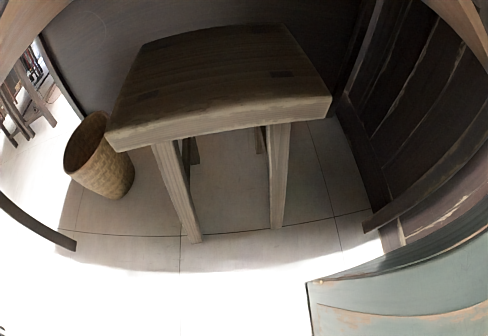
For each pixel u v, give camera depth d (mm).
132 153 735
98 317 403
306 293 488
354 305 218
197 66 245
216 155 727
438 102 273
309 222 597
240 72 235
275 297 486
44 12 60
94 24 365
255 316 460
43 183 641
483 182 137
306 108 224
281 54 262
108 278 479
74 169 470
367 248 541
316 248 554
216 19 471
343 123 789
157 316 444
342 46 556
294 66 246
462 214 188
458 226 126
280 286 502
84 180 430
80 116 606
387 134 504
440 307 69
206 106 202
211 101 207
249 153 732
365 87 591
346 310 236
